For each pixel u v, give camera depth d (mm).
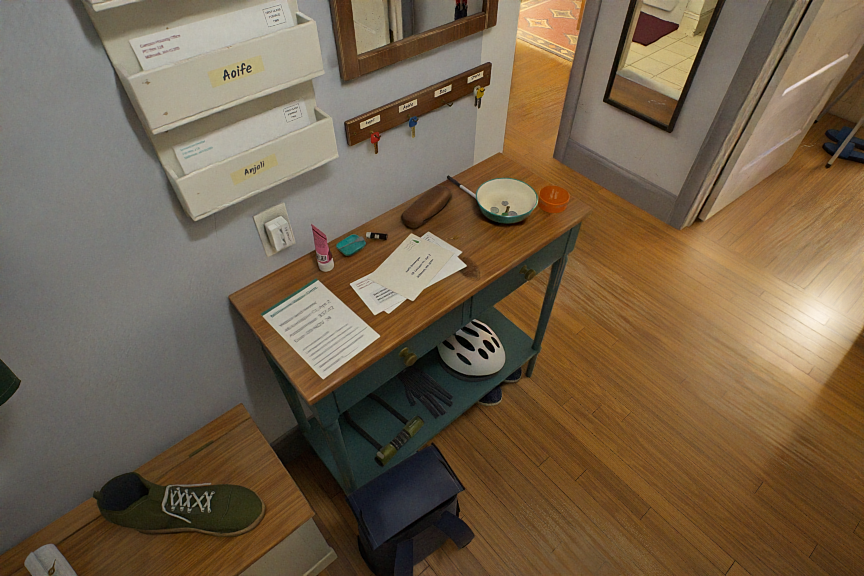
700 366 1877
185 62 689
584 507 1542
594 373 1857
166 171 803
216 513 1037
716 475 1608
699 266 2218
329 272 1101
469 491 1574
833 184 2609
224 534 1052
